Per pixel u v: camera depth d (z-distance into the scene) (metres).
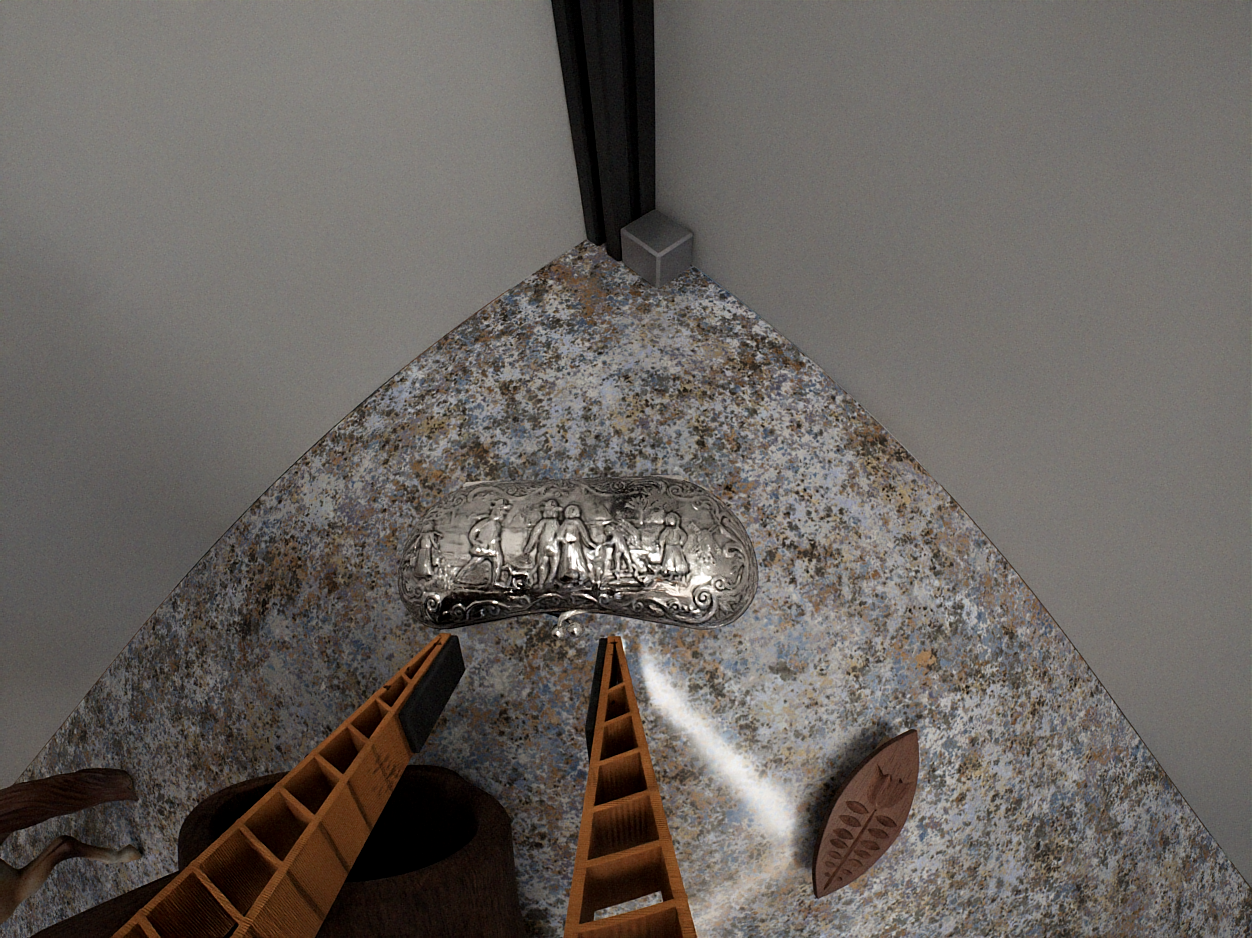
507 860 0.111
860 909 0.141
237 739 0.182
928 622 0.183
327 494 0.224
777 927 0.143
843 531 0.200
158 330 0.126
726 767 0.171
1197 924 0.100
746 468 0.213
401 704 0.085
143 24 0.060
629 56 0.152
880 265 0.154
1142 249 0.070
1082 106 0.061
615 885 0.052
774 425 0.219
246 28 0.079
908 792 0.144
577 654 0.192
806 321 0.213
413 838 0.154
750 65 0.129
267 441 0.206
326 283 0.173
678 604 0.173
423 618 0.182
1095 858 0.127
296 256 0.153
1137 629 0.127
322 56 0.102
